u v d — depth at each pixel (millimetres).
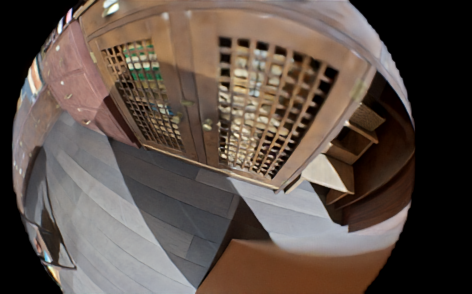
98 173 793
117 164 823
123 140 801
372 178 379
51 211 617
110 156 855
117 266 519
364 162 464
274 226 628
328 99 230
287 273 72
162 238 617
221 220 659
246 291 106
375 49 74
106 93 501
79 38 240
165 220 662
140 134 692
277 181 593
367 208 394
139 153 856
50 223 561
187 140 577
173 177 774
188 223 655
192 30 218
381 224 268
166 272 531
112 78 403
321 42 150
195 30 217
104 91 487
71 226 594
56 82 488
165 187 747
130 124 641
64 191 717
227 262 326
